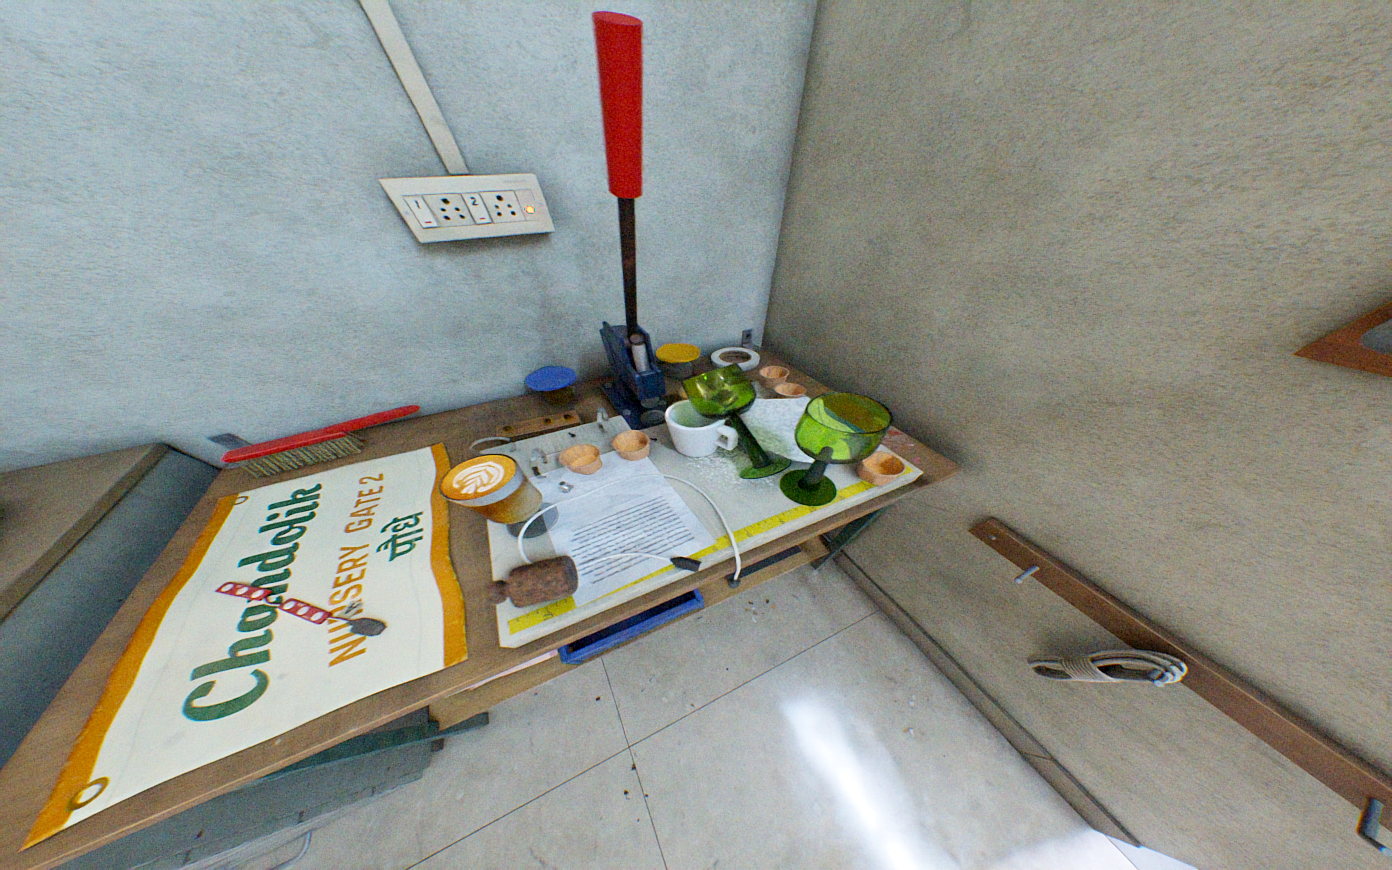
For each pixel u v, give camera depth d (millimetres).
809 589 1082
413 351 618
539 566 363
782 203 680
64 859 270
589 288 657
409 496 539
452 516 508
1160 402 364
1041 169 364
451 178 442
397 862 676
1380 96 222
